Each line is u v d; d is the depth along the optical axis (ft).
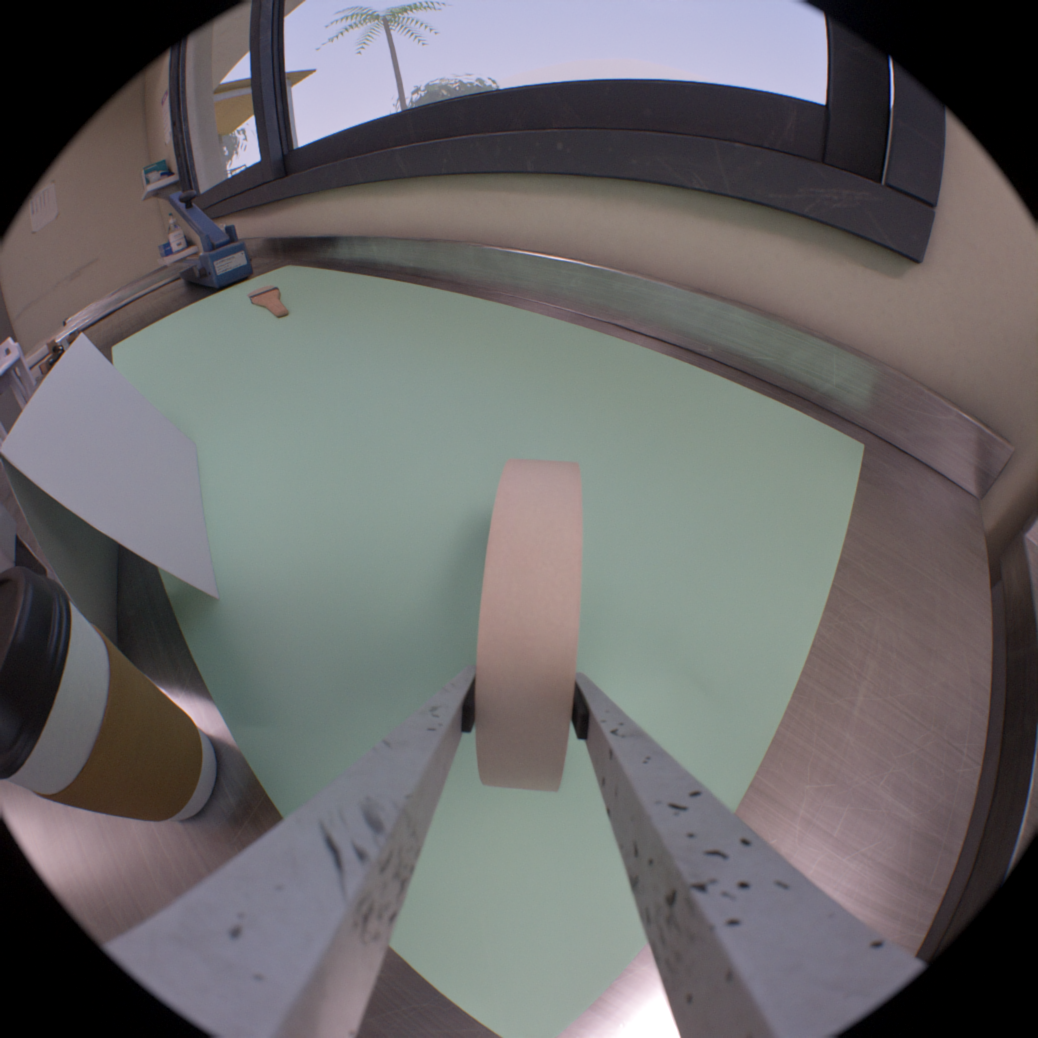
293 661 0.536
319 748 0.456
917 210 0.553
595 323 1.370
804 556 0.658
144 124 3.618
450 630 0.577
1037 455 0.614
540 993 0.273
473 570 0.648
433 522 0.717
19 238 2.727
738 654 0.542
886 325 0.822
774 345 1.032
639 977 0.285
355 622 0.582
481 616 0.258
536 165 1.160
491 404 0.974
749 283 1.034
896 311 0.779
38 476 0.313
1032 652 0.490
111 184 3.998
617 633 0.572
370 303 1.570
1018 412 0.622
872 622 0.569
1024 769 0.339
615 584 0.628
